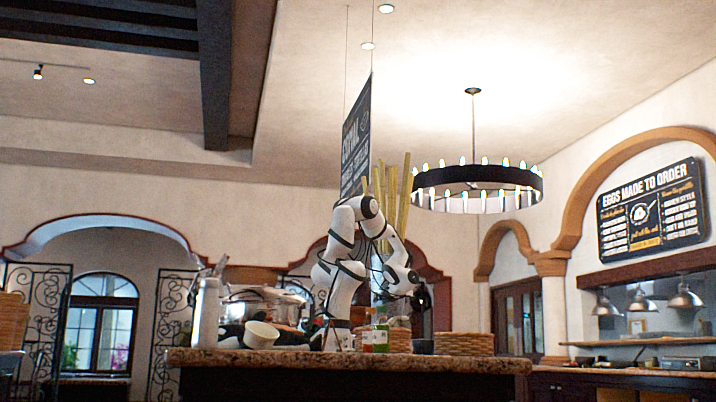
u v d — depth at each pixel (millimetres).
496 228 10035
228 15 5791
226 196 10333
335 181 10273
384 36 5662
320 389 1951
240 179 10308
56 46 7040
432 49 5873
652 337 11150
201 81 7188
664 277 6778
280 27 5558
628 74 6278
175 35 6206
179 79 7773
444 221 10990
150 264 12765
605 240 7448
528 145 8357
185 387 1876
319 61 6167
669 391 5363
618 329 8564
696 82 6127
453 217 11039
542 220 8870
